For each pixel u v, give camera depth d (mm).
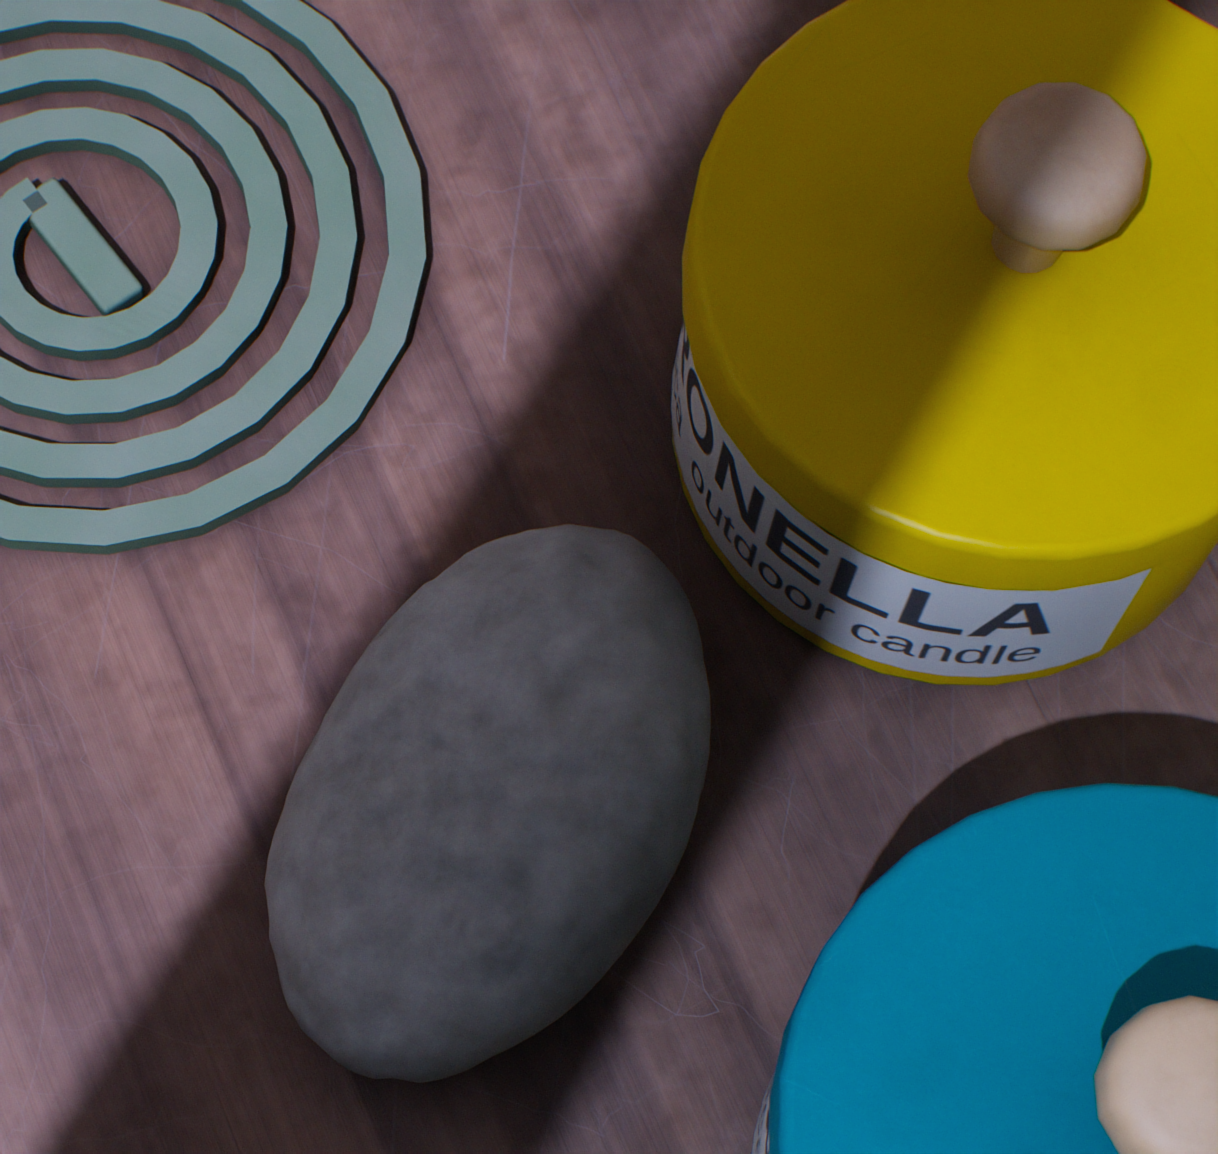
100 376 452
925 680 431
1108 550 381
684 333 420
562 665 399
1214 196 395
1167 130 398
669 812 399
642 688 401
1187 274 391
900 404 386
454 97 467
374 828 400
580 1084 417
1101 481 382
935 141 397
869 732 433
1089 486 382
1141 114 399
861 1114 357
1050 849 367
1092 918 364
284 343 449
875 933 364
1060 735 433
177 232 460
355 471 447
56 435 449
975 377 387
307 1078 418
